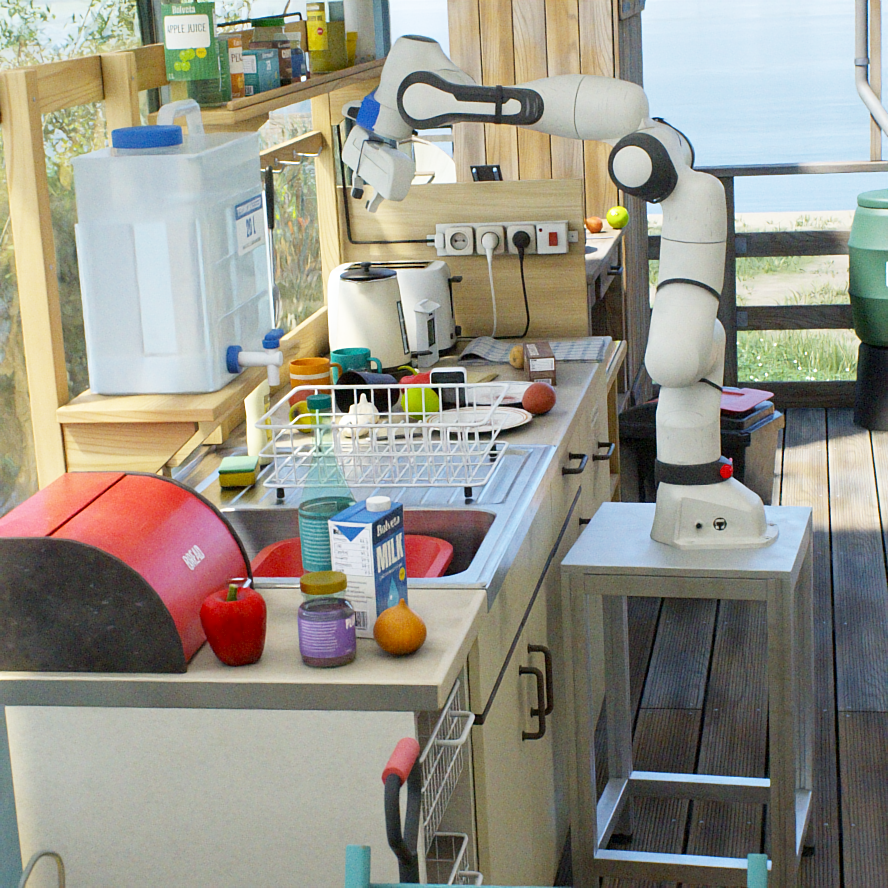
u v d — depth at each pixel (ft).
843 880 12.174
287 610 8.805
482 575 9.111
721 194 11.006
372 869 8.087
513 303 14.683
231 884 8.212
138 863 8.261
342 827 8.064
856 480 20.906
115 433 9.195
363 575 8.314
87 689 8.102
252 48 11.925
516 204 14.502
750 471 17.365
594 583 11.135
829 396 24.051
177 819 8.181
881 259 22.349
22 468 27.977
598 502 14.069
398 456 11.136
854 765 13.761
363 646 8.293
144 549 8.258
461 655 8.296
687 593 11.009
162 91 11.796
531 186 14.452
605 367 14.625
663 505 11.431
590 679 11.371
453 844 9.175
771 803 11.173
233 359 9.445
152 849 8.234
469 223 14.574
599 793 13.525
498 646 9.596
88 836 8.270
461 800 9.180
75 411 9.131
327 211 14.594
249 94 11.378
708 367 11.112
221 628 8.028
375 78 14.302
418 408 12.135
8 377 27.313
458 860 8.882
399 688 7.870
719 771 13.781
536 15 20.491
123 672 8.128
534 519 10.864
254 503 10.629
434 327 13.959
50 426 9.223
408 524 10.318
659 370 10.978
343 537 8.311
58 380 9.192
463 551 10.292
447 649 8.205
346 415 11.471
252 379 9.644
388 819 6.624
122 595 8.041
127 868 8.276
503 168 20.929
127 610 8.054
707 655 16.018
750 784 12.429
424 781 8.138
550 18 20.474
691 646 16.242
